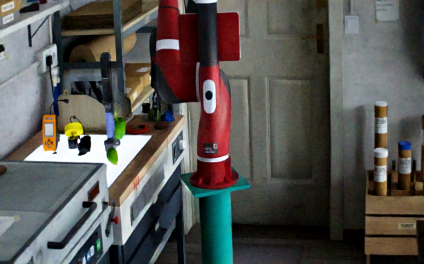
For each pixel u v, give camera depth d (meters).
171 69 3.181
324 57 4.739
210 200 3.170
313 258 4.601
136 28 4.102
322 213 4.963
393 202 4.233
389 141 4.600
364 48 4.513
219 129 3.122
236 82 4.912
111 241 2.830
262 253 4.696
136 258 3.130
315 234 4.893
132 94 4.144
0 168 2.696
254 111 4.918
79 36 4.326
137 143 3.441
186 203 4.993
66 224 2.415
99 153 3.346
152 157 3.271
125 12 4.000
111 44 4.271
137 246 3.185
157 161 3.344
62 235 2.383
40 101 3.827
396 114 4.554
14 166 2.785
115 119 3.494
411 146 4.574
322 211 4.960
